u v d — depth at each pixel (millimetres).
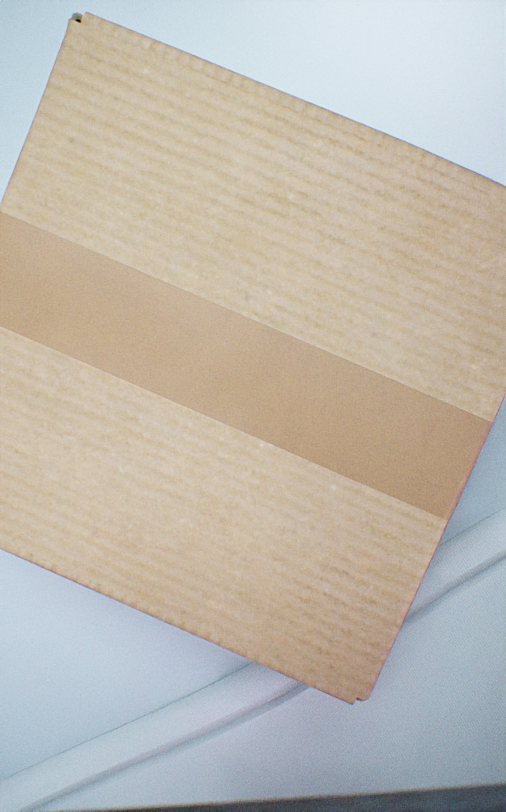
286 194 248
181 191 250
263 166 247
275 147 247
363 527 255
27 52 354
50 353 258
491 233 244
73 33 248
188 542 260
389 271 247
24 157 253
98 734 381
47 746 384
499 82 341
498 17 338
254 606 260
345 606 258
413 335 249
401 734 369
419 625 364
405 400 251
